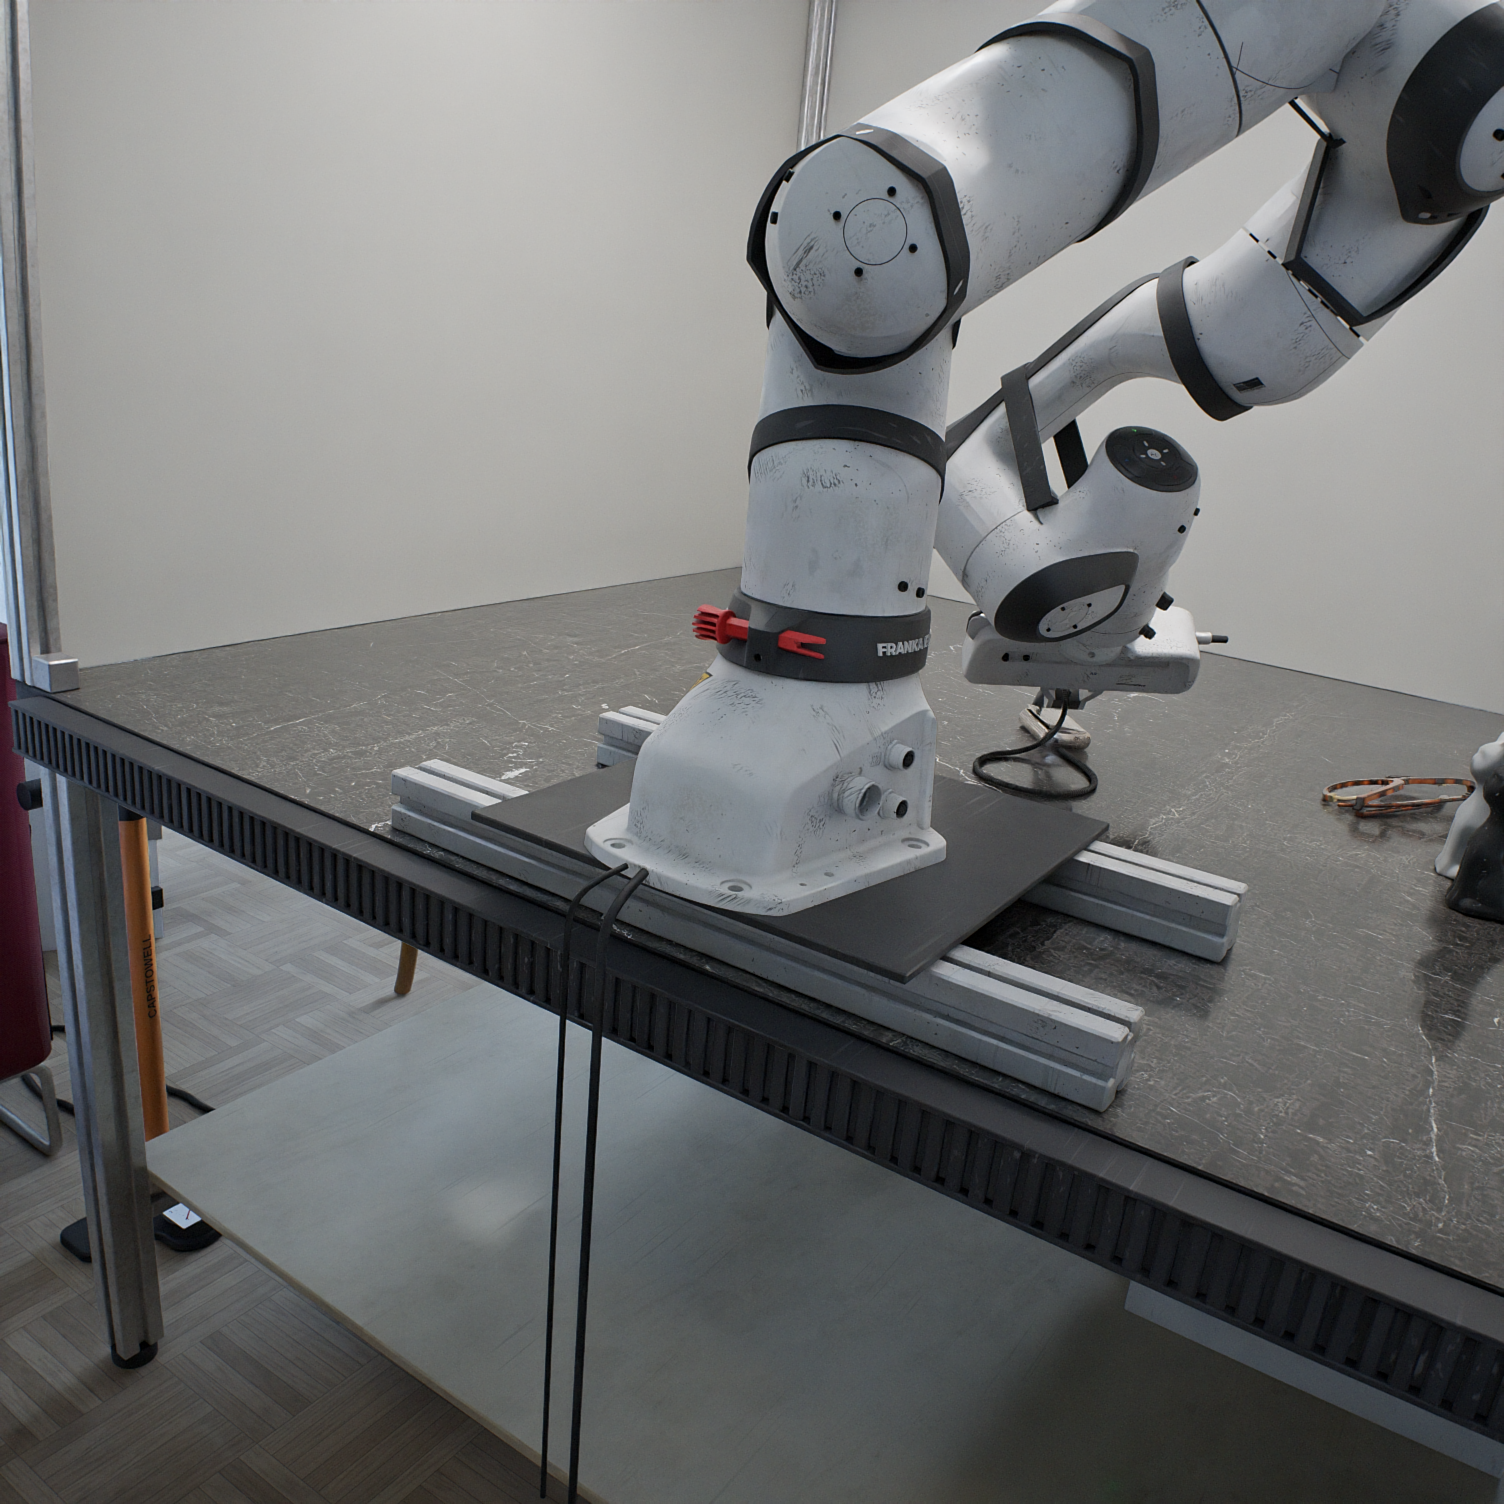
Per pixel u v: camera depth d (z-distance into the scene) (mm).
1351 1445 1042
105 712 1008
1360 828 1017
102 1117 1185
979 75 612
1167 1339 1151
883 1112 601
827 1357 1098
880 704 710
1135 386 1641
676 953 701
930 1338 1130
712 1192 1305
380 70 1215
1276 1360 1107
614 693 1200
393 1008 2047
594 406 1597
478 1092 1437
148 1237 1263
